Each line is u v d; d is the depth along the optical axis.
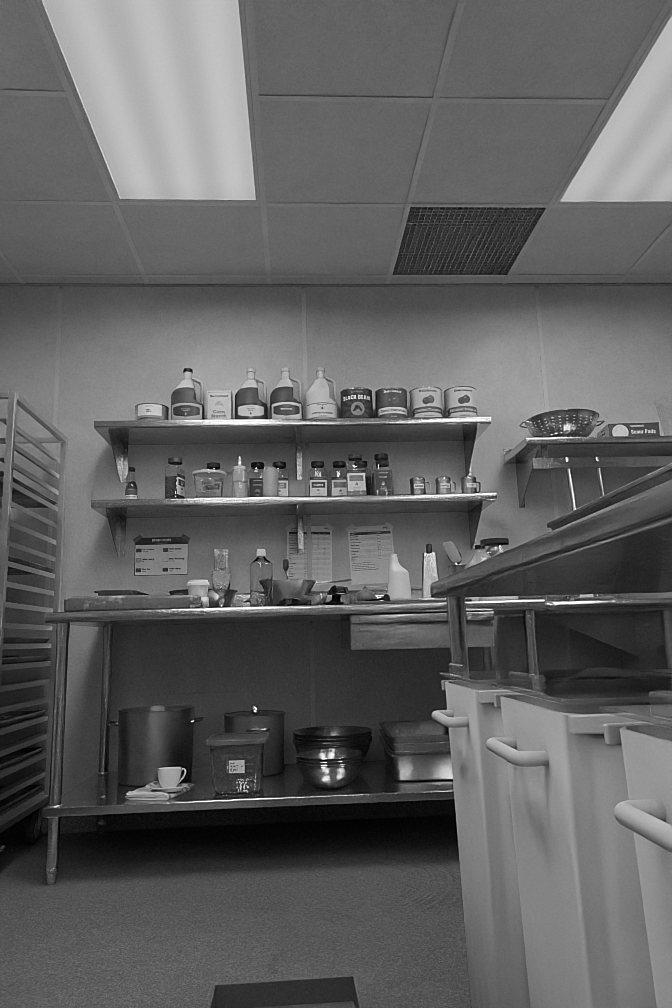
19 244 3.333
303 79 2.407
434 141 2.723
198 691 3.369
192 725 3.036
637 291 3.882
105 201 3.023
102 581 3.441
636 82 2.466
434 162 2.841
